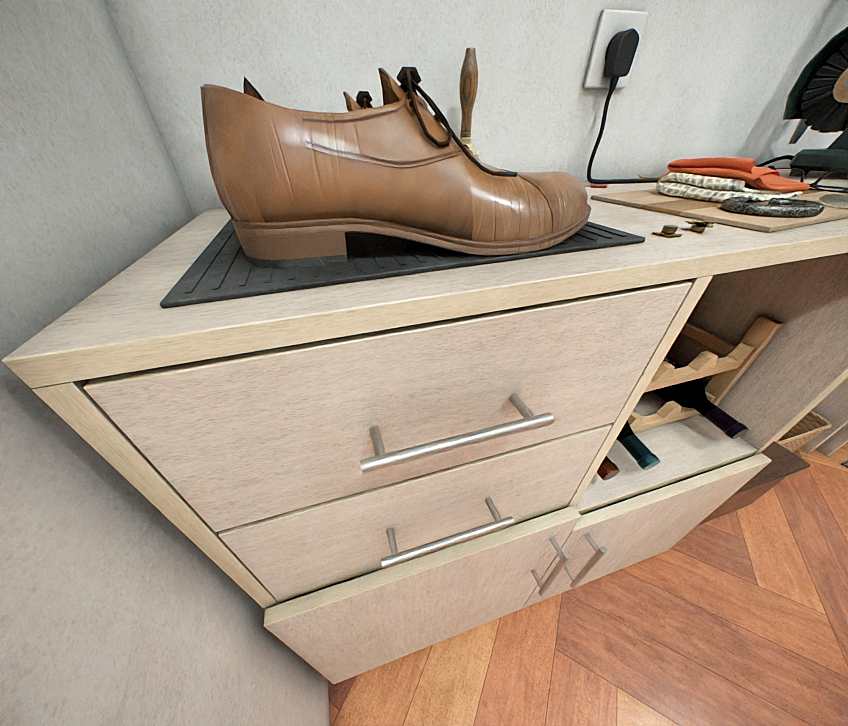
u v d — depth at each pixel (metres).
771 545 0.887
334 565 0.363
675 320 0.271
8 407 0.160
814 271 0.475
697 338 0.633
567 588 0.742
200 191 0.431
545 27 0.433
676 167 0.408
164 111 0.377
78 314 0.179
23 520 0.157
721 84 0.548
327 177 0.190
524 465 0.350
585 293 0.222
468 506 0.371
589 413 0.323
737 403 0.603
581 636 0.737
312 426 0.223
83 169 0.245
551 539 0.468
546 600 0.796
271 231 0.205
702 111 0.567
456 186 0.205
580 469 0.401
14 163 0.189
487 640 0.736
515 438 0.311
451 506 0.359
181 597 0.264
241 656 0.343
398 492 0.308
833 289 0.461
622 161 0.580
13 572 0.149
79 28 0.272
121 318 0.174
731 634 0.734
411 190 0.199
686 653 0.709
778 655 0.703
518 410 0.257
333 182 0.192
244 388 0.188
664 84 0.521
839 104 0.452
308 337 0.180
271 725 0.382
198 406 0.186
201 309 0.181
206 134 0.186
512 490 0.380
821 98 0.466
